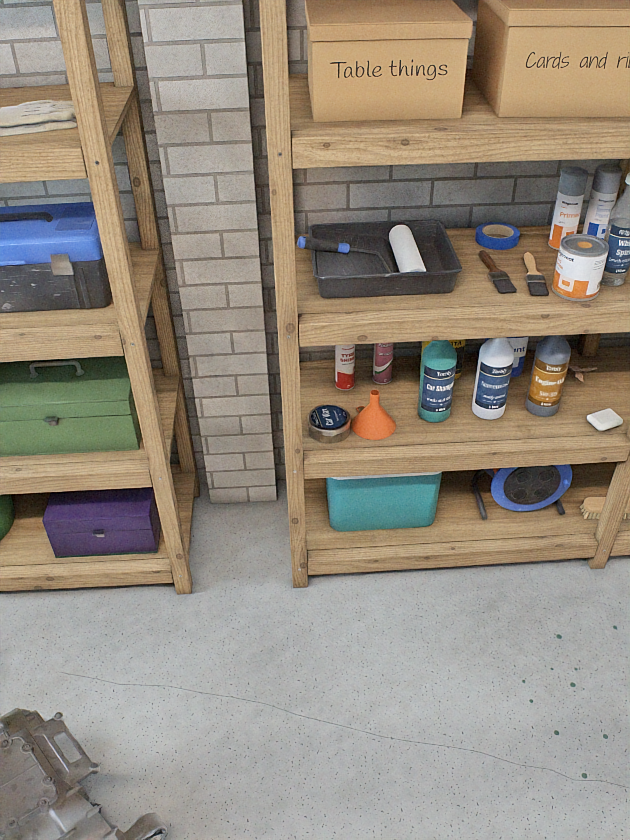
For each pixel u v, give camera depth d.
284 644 2.096
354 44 1.379
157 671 2.035
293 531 2.085
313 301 1.737
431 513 2.234
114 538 2.156
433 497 2.188
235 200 1.855
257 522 2.453
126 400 1.866
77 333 1.652
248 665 2.046
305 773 1.811
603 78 1.430
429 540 2.227
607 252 1.668
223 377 2.194
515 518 2.287
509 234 1.969
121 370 1.955
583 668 2.016
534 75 1.426
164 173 1.801
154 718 1.928
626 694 1.952
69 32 1.260
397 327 1.682
